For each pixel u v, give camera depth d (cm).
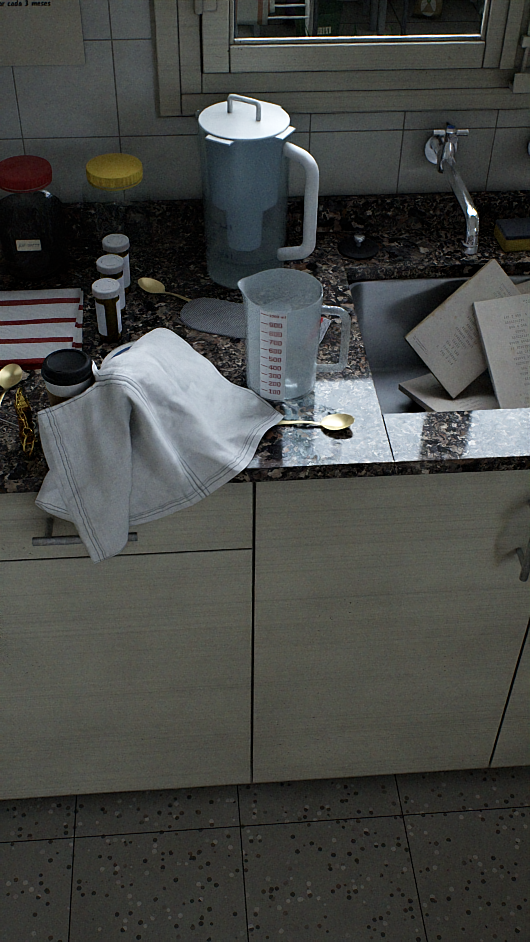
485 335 170.0
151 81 161.9
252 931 180.6
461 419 143.6
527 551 148.4
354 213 177.7
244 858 190.3
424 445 139.6
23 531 143.5
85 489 134.1
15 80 160.1
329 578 154.9
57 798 198.5
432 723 182.1
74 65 159.3
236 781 189.3
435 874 188.5
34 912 182.5
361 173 175.0
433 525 149.3
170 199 175.3
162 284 166.1
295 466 136.3
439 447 139.3
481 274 171.8
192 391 143.7
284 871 188.6
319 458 137.4
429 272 173.5
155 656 163.7
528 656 171.5
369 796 199.7
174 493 135.8
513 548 153.8
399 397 179.9
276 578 154.0
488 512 148.4
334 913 183.1
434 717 180.9
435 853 191.5
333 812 197.2
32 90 161.3
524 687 177.2
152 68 160.6
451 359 171.9
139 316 160.6
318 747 184.2
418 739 185.0
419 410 177.4
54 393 134.4
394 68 161.8
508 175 177.4
